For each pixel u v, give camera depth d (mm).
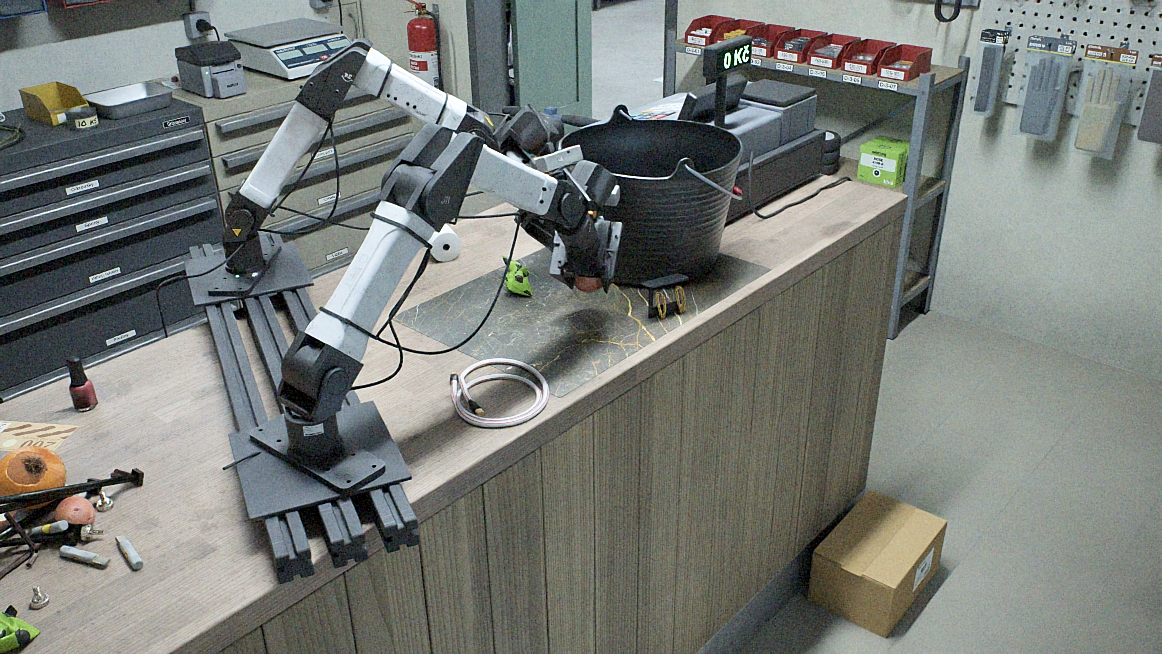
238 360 1552
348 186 3371
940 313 3726
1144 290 3230
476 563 1455
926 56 3253
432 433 1446
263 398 1532
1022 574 2513
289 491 1256
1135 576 2503
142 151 2769
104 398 1537
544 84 5207
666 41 4088
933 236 3624
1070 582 2487
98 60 3036
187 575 1193
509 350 1651
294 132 1684
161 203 2893
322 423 1274
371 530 1269
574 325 1723
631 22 8157
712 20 3772
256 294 1742
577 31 5267
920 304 3757
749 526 2134
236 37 3203
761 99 2196
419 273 1315
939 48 3381
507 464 1439
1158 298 3211
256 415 1417
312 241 3328
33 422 1482
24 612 1143
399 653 1385
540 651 1658
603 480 1645
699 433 1843
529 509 1513
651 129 1998
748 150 2108
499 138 1718
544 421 1475
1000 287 3543
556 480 1544
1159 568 2527
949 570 2528
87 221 2747
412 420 1476
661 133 1997
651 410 1692
